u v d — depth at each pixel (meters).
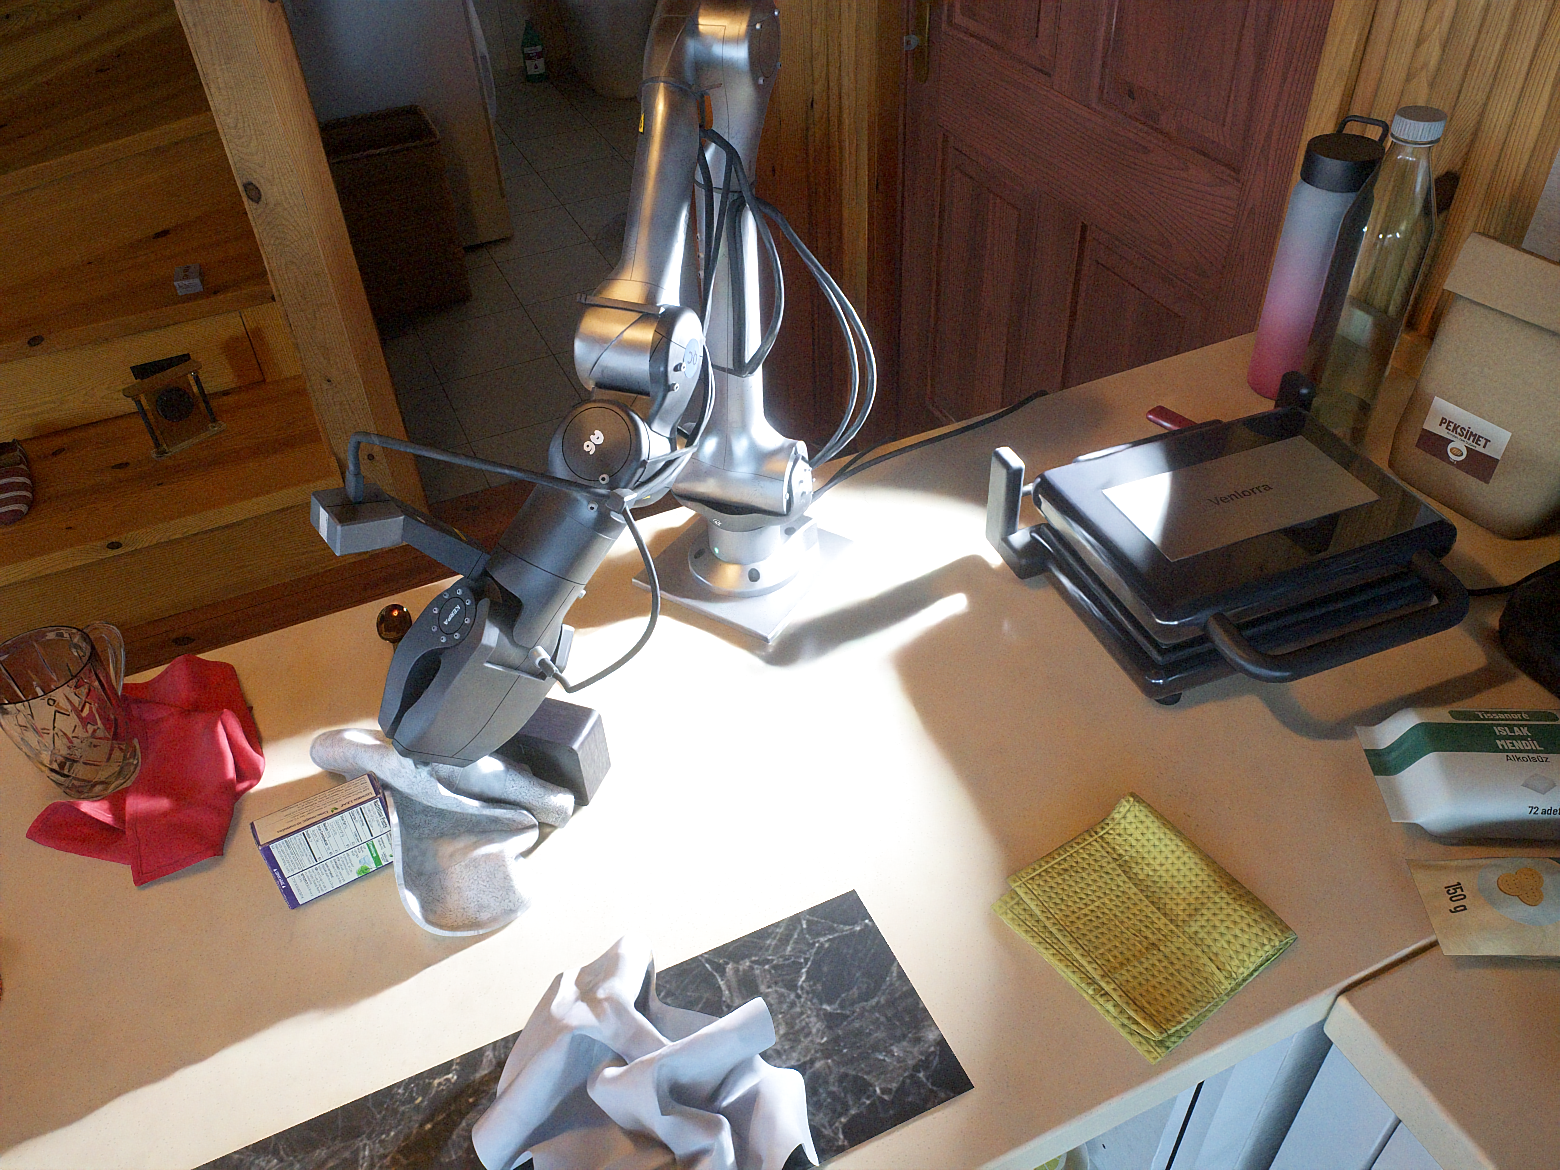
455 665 0.791
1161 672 0.950
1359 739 0.916
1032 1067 0.758
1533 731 0.879
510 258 3.653
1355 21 1.254
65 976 0.837
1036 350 2.122
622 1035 0.712
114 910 0.876
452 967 0.829
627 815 0.920
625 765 0.958
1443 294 1.281
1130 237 1.796
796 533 1.114
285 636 1.089
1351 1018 0.778
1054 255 1.986
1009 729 0.968
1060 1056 0.763
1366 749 0.908
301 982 0.826
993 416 1.291
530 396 3.063
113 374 2.578
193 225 2.827
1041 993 0.795
